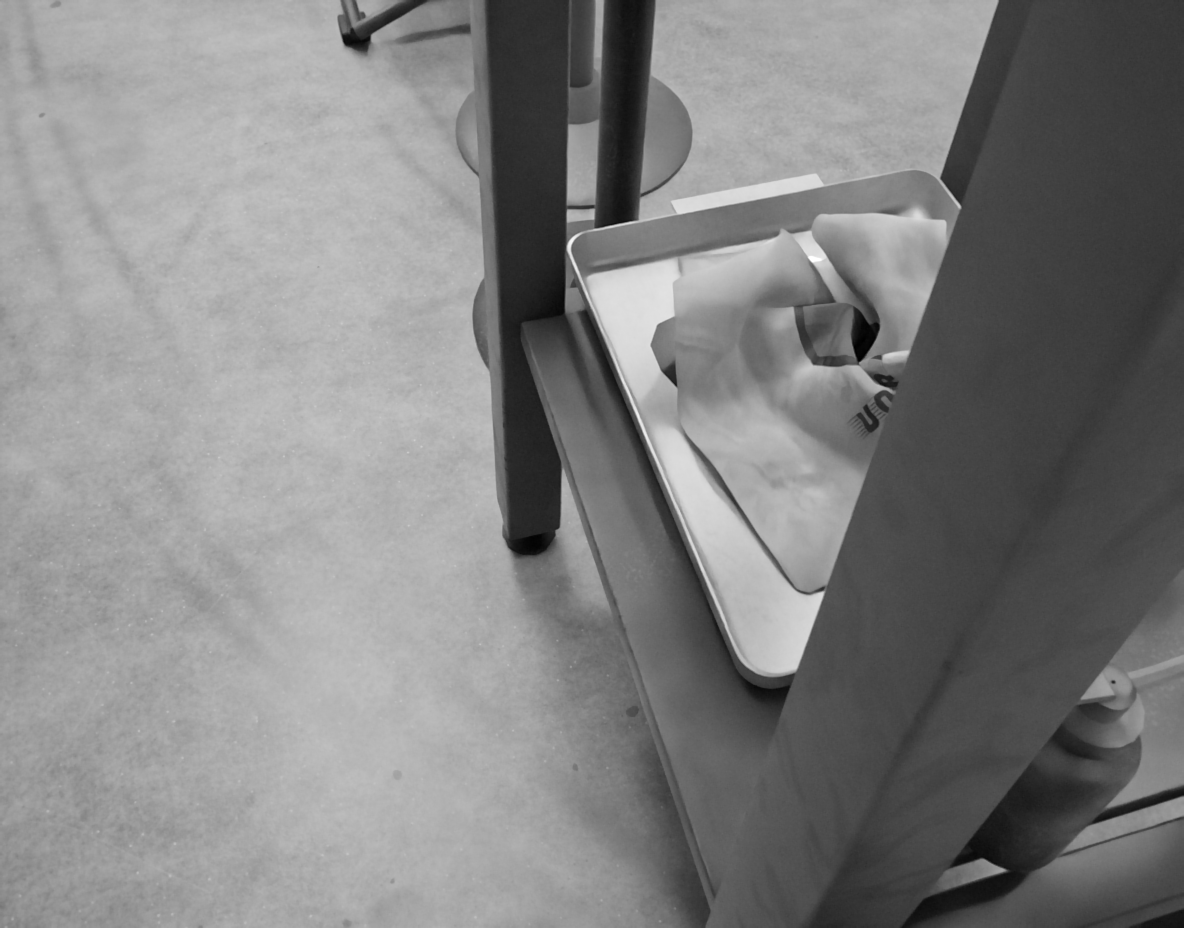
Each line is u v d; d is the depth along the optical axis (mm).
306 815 885
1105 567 220
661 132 1397
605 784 904
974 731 272
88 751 914
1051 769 494
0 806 885
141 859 861
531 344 788
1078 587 224
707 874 567
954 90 1502
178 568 1022
